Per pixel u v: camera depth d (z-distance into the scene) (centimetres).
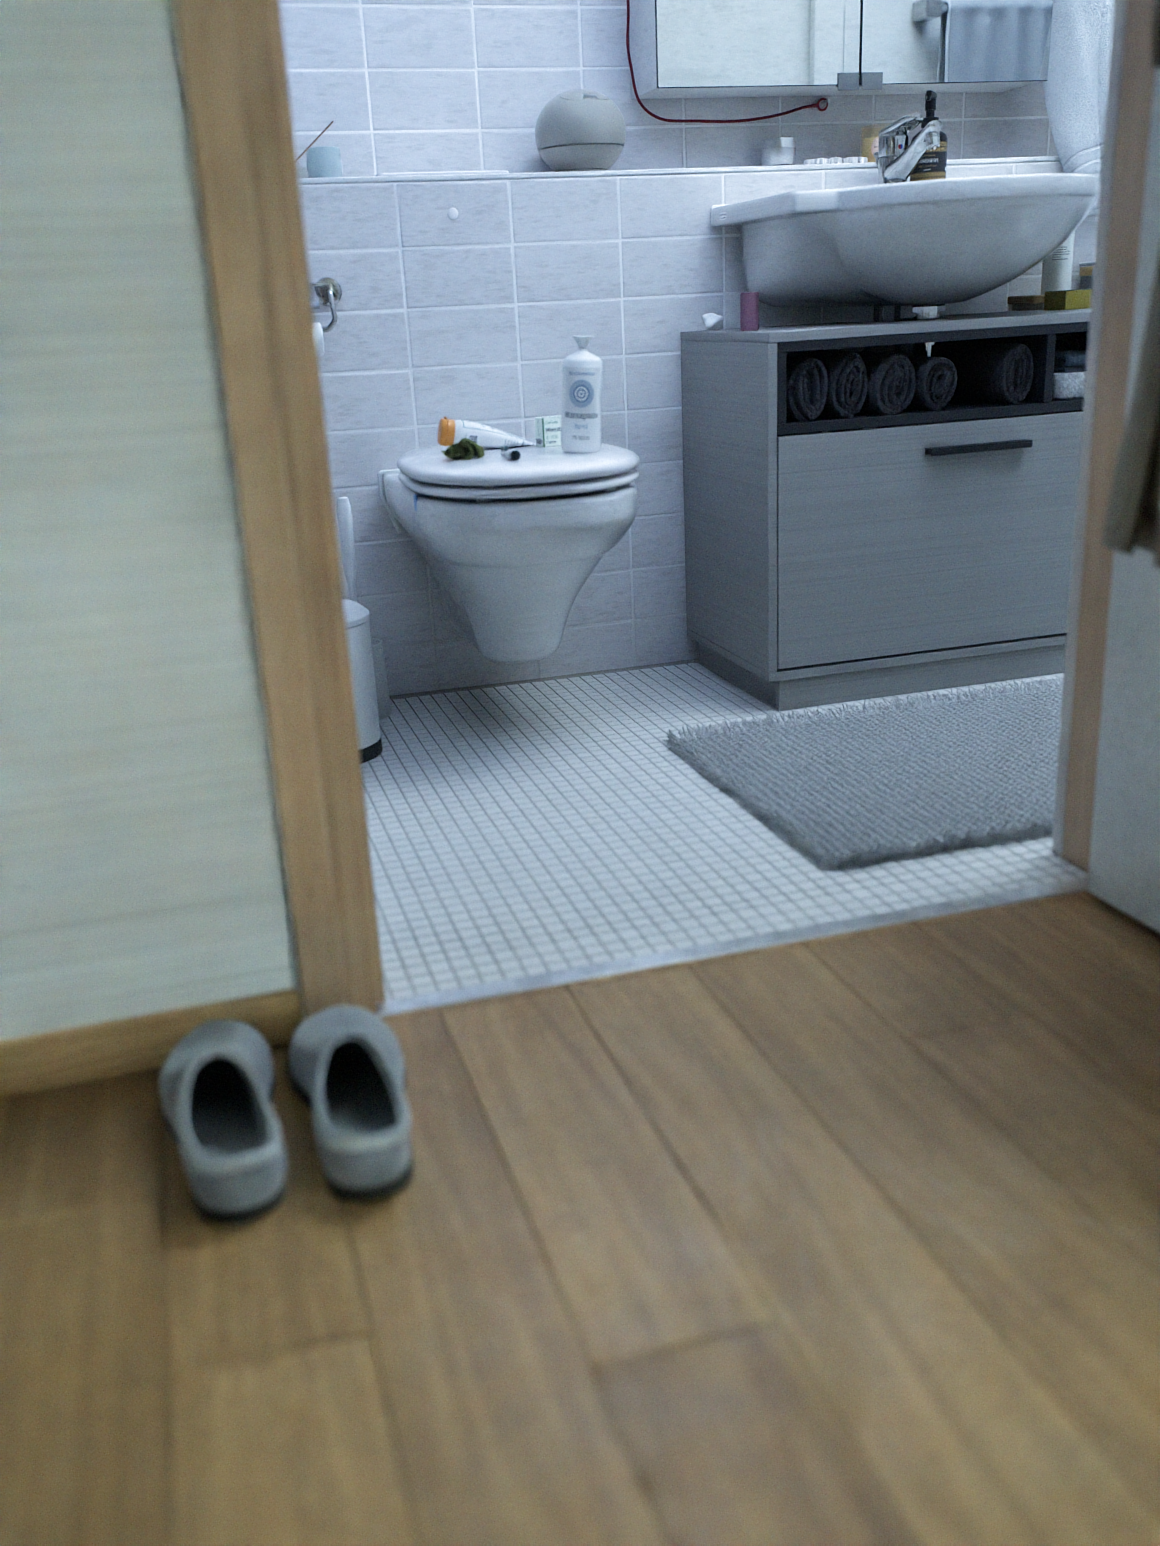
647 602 274.5
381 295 243.5
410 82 252.6
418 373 249.1
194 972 136.7
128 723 127.7
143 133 114.1
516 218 246.0
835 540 237.5
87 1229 113.7
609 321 256.0
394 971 155.2
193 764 130.6
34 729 125.6
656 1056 135.0
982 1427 89.6
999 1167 115.5
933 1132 120.7
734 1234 108.9
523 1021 142.9
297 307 121.3
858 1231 108.5
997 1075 128.9
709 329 261.8
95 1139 126.2
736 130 271.4
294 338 121.9
